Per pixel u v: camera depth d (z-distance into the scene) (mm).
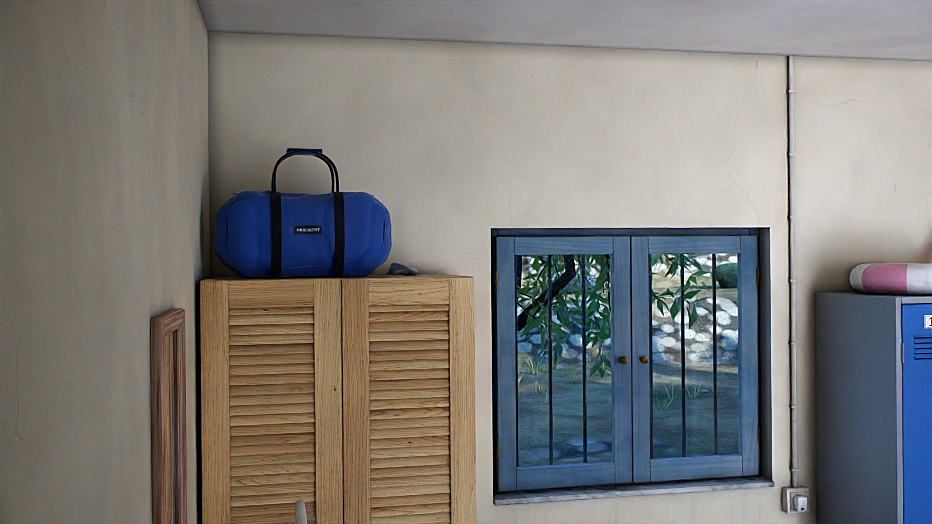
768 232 3037
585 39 2788
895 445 2652
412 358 2332
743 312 3050
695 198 2971
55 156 916
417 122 2780
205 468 2223
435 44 2792
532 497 2838
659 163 2945
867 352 2777
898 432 2647
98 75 1126
